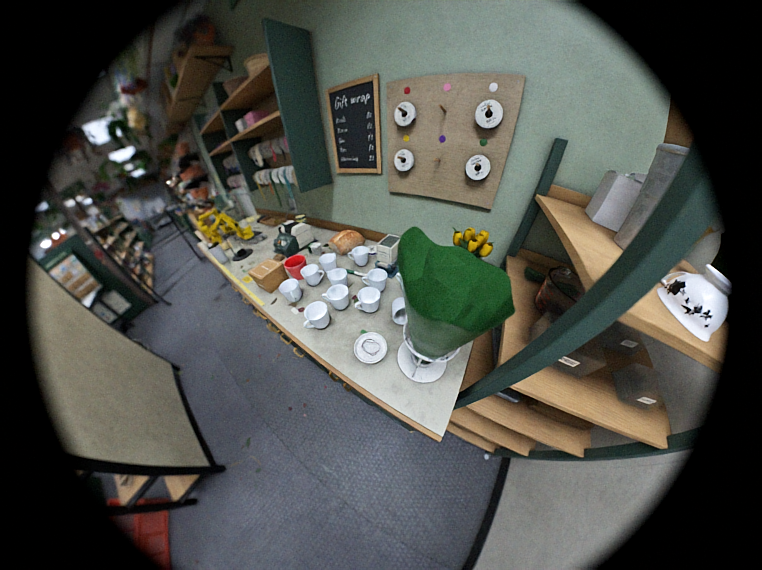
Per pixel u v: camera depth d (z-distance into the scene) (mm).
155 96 940
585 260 172
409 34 321
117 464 252
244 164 941
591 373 275
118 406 440
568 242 218
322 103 627
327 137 744
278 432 998
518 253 612
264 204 1525
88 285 1066
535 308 428
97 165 1406
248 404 1121
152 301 1954
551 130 330
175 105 831
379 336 555
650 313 101
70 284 855
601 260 173
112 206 3281
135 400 571
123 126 756
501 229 615
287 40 362
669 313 95
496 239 652
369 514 674
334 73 507
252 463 834
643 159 206
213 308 1885
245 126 754
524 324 394
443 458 873
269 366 1362
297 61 441
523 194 494
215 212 1088
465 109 413
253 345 1511
